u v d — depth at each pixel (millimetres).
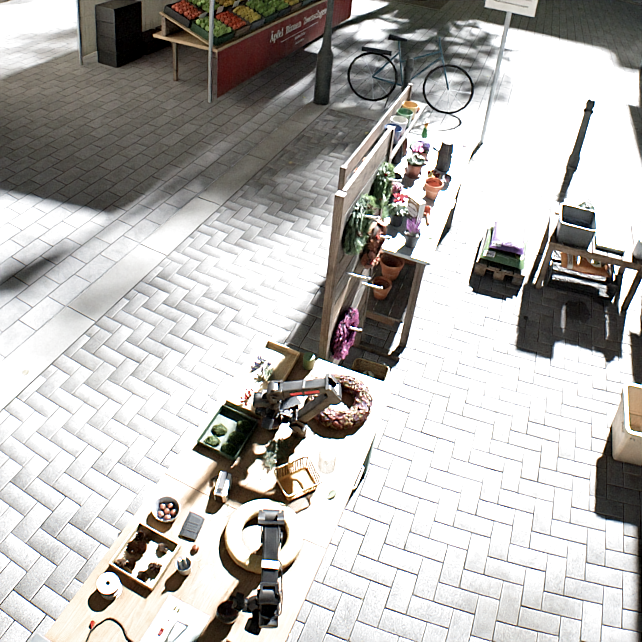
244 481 1973
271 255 4528
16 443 2550
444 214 3916
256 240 4683
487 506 2649
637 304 4357
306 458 2117
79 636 1282
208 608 1472
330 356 2897
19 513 2190
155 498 1829
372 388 2518
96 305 3678
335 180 5765
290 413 2179
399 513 2582
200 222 4798
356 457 2151
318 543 1766
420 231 3695
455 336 3901
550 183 6198
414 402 3311
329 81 7390
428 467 2871
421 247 3532
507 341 3889
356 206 2562
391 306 3792
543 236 4892
